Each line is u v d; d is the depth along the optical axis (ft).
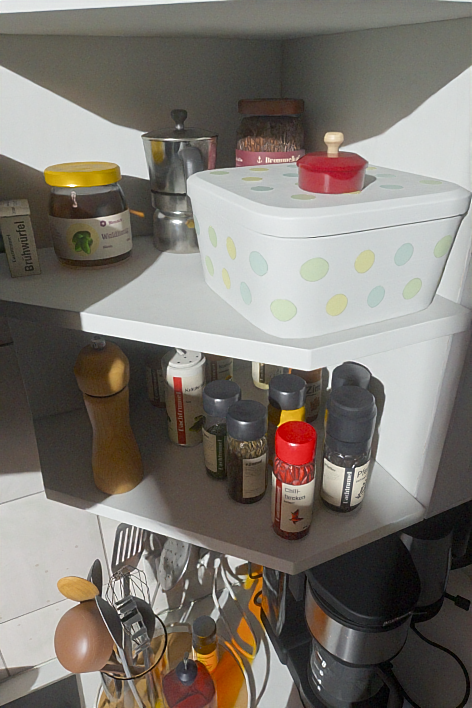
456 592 3.367
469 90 1.241
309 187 1.178
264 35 1.702
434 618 3.207
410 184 1.268
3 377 2.110
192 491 1.802
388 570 2.298
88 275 1.629
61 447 2.021
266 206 1.077
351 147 1.693
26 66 1.627
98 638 2.051
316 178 1.156
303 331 1.207
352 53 1.594
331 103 1.742
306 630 2.947
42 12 1.052
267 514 1.706
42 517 2.510
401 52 1.412
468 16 1.185
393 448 1.826
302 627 2.915
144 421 2.170
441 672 2.918
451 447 1.620
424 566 2.960
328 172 1.138
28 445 2.301
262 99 1.779
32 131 1.713
